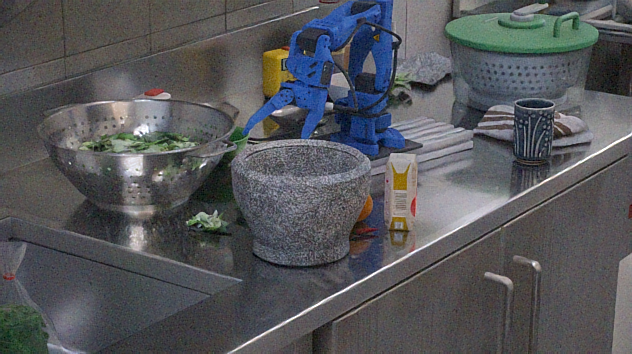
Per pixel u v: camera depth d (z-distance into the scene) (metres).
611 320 2.680
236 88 2.787
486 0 3.466
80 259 2.109
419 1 3.280
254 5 2.815
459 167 2.388
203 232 2.110
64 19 2.420
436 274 2.123
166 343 1.769
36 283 2.173
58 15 2.408
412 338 2.106
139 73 2.562
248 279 1.952
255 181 1.941
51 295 2.163
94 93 2.483
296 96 2.135
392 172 2.089
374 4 2.239
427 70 2.841
